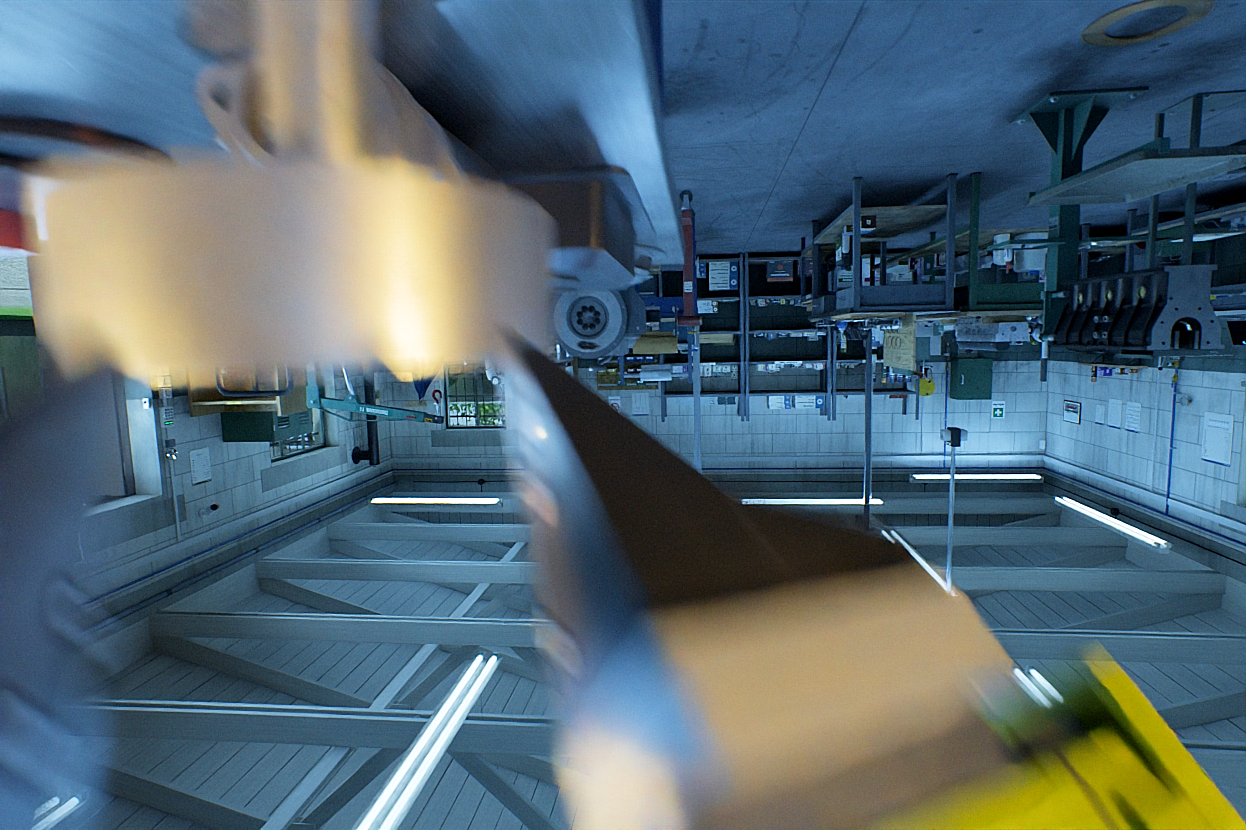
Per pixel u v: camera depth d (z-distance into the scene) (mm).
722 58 2231
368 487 8123
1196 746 3108
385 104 260
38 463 60
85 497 70
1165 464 5837
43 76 292
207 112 281
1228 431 5132
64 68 285
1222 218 4346
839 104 2704
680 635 58
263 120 258
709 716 53
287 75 156
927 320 5259
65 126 355
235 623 4810
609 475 77
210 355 118
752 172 3818
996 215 5375
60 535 64
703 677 56
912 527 6655
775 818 59
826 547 74
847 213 4201
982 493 8034
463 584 7177
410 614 6457
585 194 501
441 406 8621
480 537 7061
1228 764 3034
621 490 75
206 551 5377
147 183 114
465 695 3207
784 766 62
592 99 338
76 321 123
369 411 4896
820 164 3664
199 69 288
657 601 62
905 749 68
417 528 7123
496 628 4604
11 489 57
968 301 4012
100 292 119
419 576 5902
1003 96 2643
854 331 5085
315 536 7020
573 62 292
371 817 2344
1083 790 72
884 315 4033
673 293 8127
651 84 354
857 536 77
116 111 337
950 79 2454
